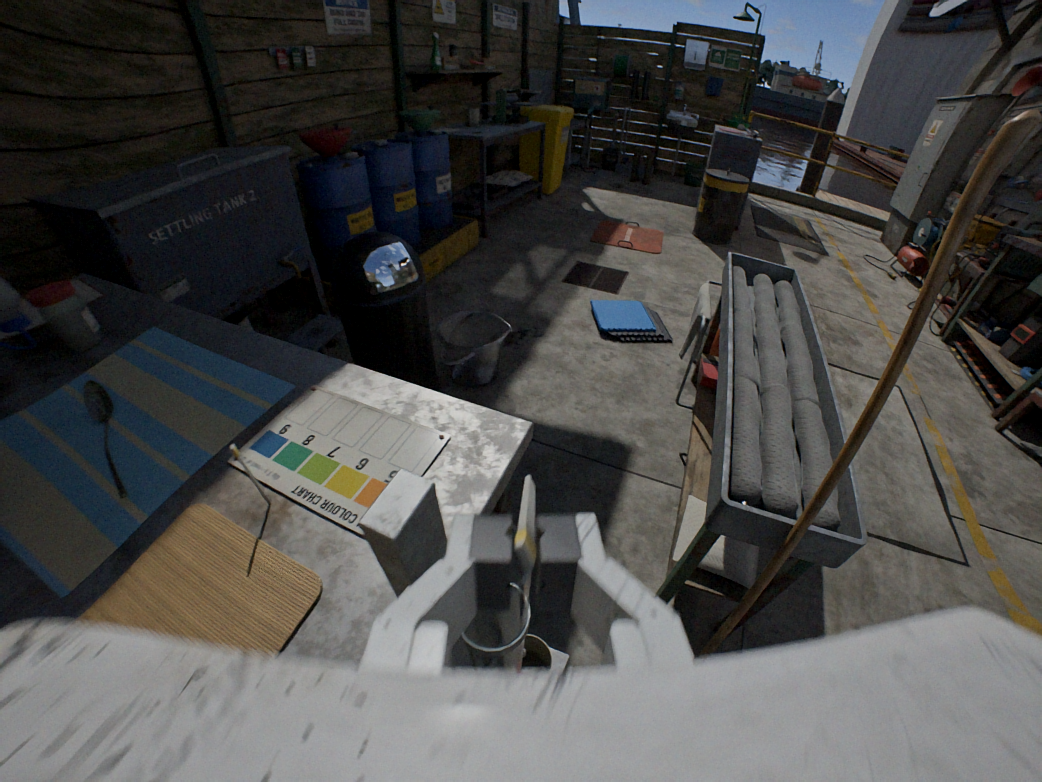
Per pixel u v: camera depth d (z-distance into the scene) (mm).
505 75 4002
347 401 513
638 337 2252
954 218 382
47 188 1158
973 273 2293
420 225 2829
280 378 547
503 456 463
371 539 204
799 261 3395
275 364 570
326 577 347
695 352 1477
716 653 1076
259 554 353
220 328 639
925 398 2007
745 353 1105
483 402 1838
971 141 2988
